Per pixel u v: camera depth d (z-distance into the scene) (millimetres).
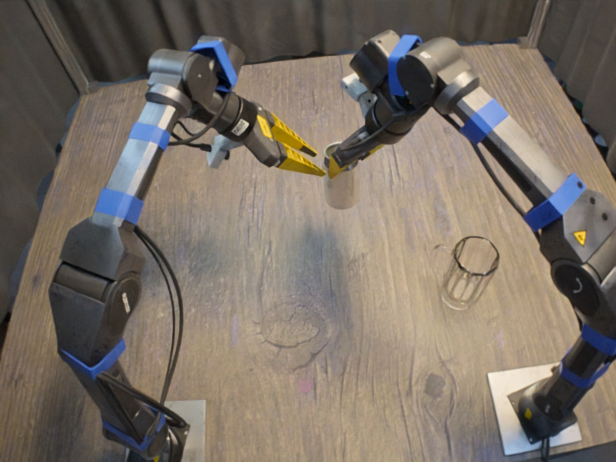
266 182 1051
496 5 1175
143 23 1176
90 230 467
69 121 1662
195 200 1042
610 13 897
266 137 632
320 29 1238
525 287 845
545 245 431
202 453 728
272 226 982
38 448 757
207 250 963
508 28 1245
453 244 914
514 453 676
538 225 433
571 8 1065
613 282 398
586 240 403
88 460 741
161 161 1123
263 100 1213
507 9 1181
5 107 964
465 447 700
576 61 1077
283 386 790
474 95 448
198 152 1127
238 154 1110
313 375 796
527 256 881
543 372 742
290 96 1211
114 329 467
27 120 1047
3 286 930
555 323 798
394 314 845
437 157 1046
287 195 1024
